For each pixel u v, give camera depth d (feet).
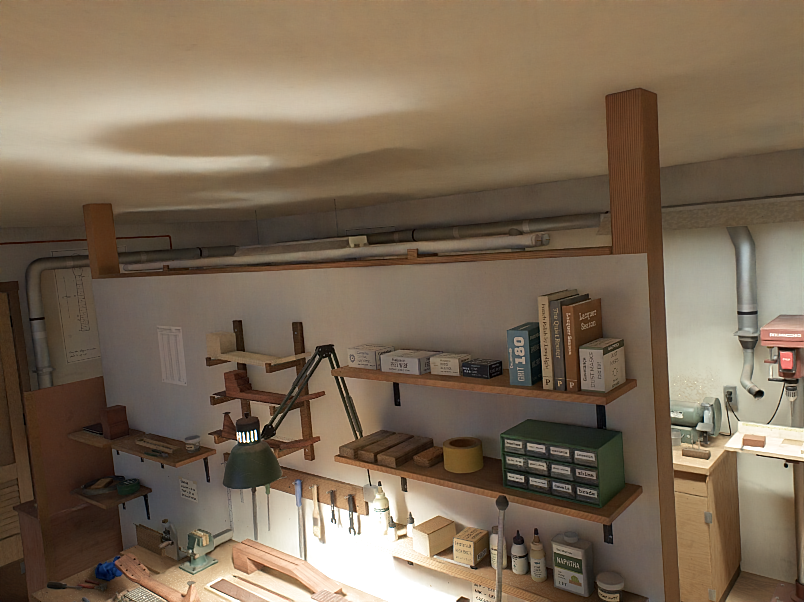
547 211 14.840
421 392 6.926
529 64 4.123
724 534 12.092
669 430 5.613
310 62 3.688
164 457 9.441
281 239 20.959
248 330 8.764
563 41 3.680
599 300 5.440
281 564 8.023
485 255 6.179
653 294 5.326
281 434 8.572
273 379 8.542
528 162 10.067
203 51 3.350
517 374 5.467
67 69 3.499
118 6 2.691
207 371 9.521
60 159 6.404
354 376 6.614
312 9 2.876
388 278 7.032
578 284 5.629
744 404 12.682
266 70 3.784
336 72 3.942
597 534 5.805
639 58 4.213
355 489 7.683
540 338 5.263
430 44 3.526
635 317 5.345
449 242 6.549
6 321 15.911
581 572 5.633
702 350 13.051
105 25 2.894
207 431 9.711
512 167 10.648
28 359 16.269
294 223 20.461
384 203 17.845
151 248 18.753
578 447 5.161
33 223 15.206
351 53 3.576
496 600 5.195
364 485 7.555
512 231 14.963
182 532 10.530
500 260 6.102
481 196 15.921
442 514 6.942
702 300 12.936
